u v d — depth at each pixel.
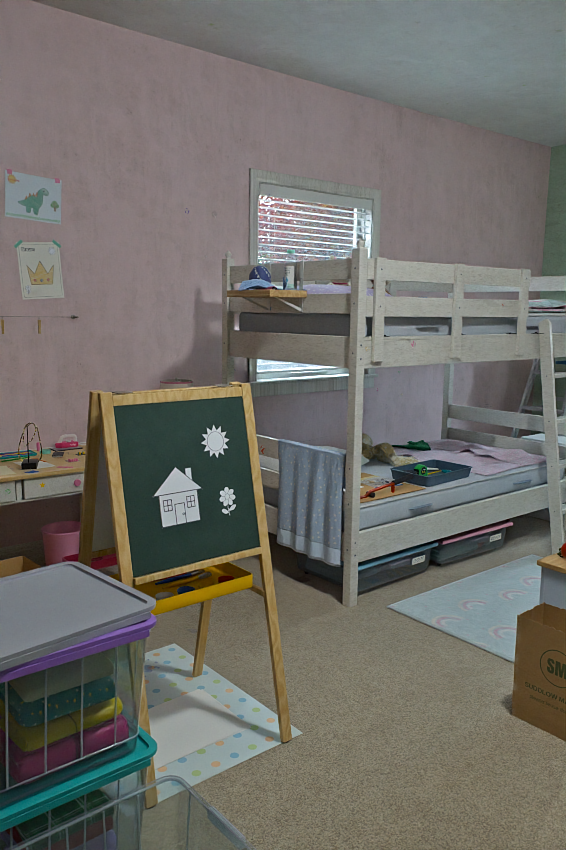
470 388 6.087
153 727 2.367
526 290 3.898
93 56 3.715
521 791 2.092
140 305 4.054
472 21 3.656
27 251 3.624
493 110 5.235
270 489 3.827
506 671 2.777
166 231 4.098
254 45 4.010
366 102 4.933
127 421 2.041
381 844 1.876
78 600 1.734
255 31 3.811
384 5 3.474
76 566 1.943
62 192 3.699
